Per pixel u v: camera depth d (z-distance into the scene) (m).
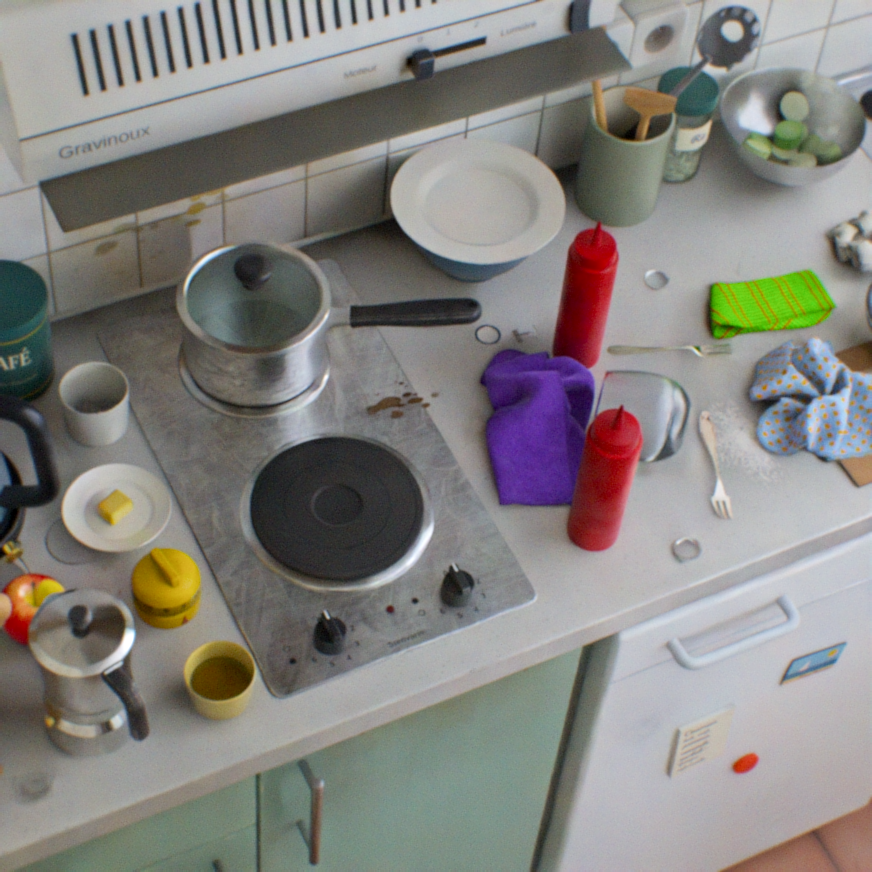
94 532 1.978
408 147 2.216
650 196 2.279
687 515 2.052
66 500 1.990
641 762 2.298
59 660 1.711
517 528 2.026
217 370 2.041
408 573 1.977
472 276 2.175
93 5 1.295
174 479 2.028
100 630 1.729
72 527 1.971
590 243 2.036
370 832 2.142
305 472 2.031
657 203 2.333
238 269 2.010
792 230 2.321
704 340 2.204
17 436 2.053
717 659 2.071
